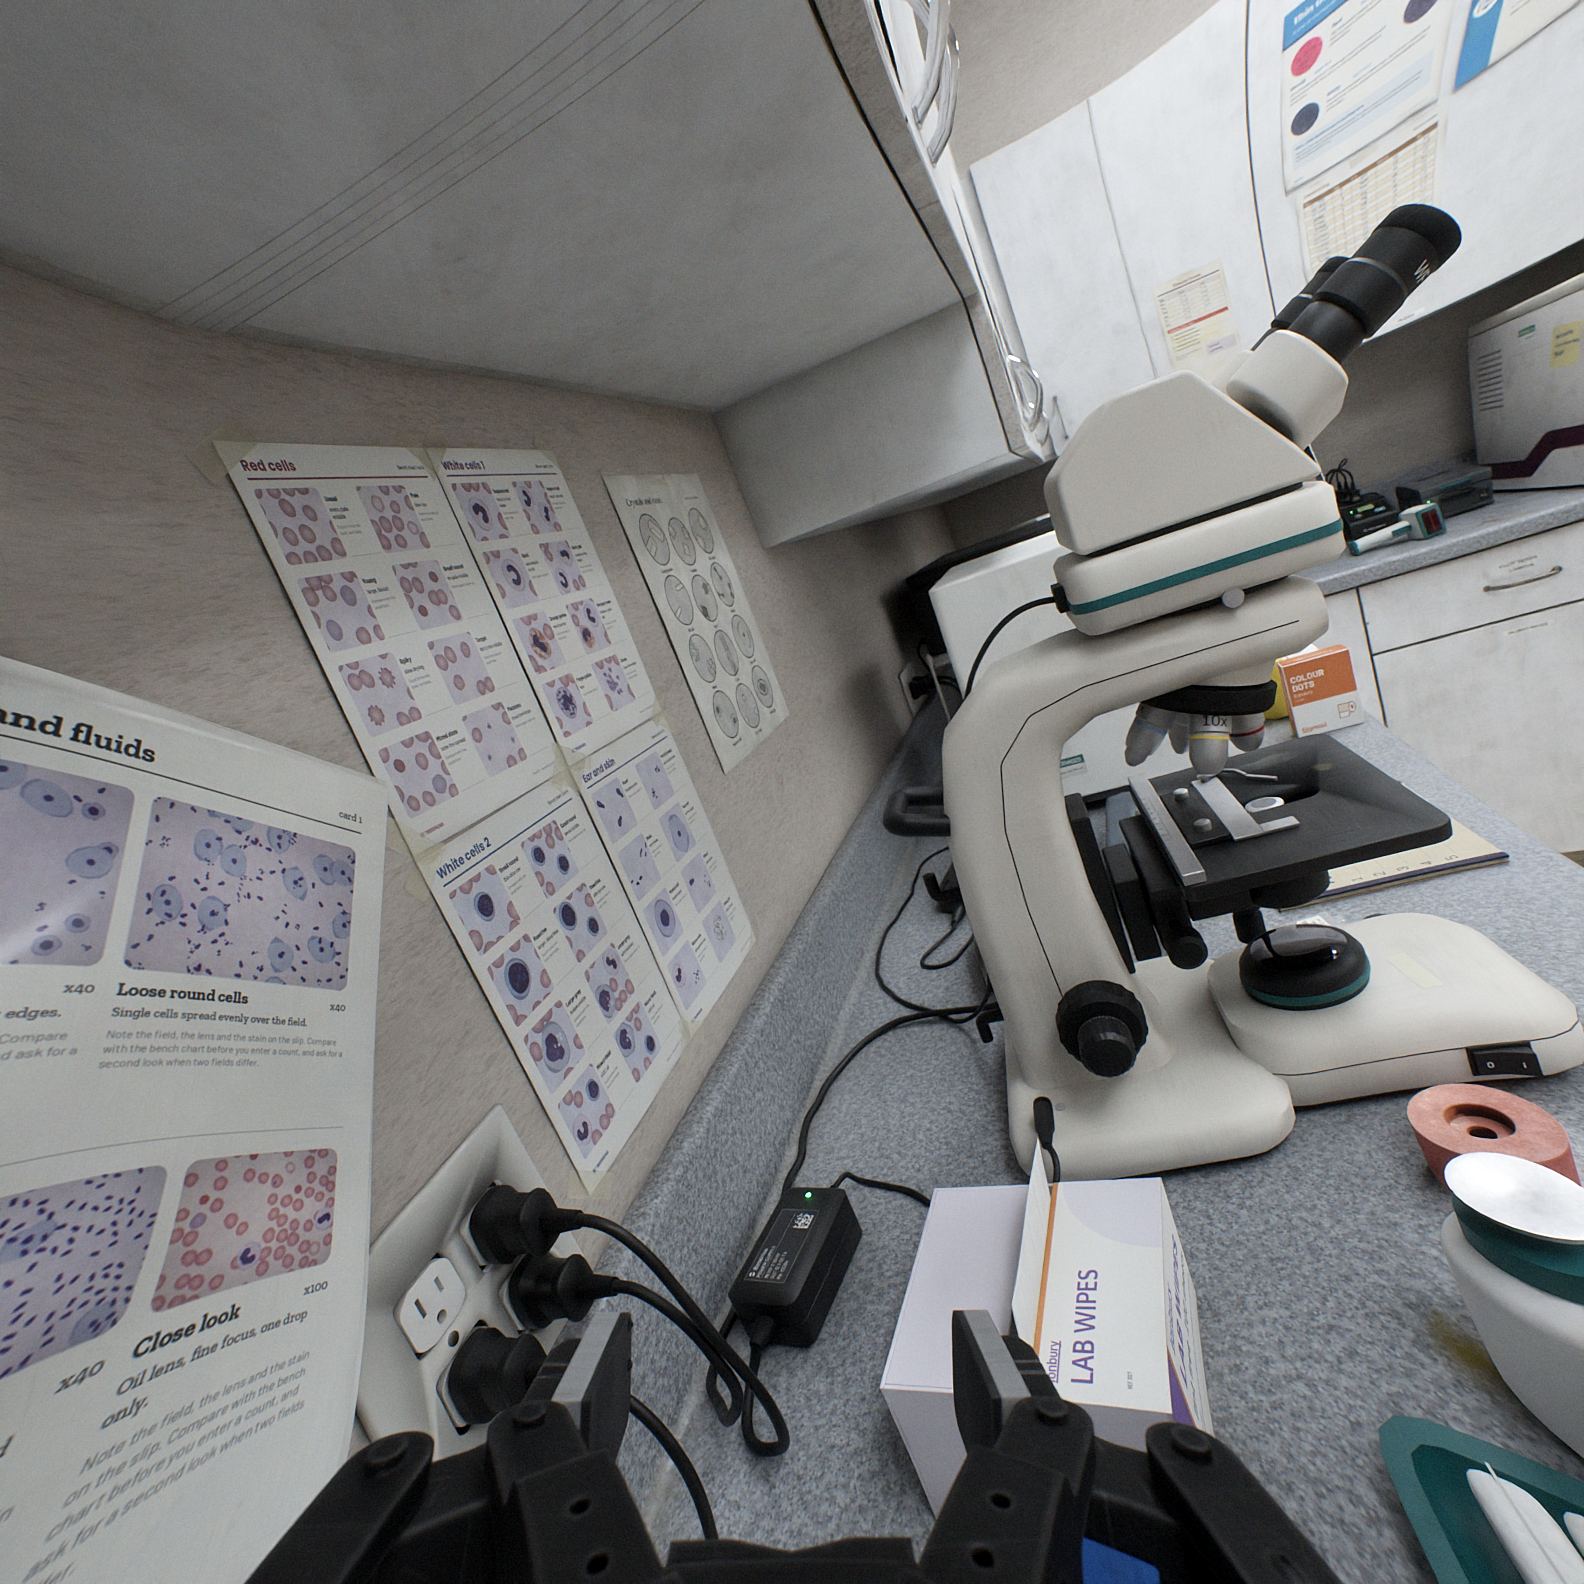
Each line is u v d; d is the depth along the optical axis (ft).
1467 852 2.358
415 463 1.707
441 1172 1.323
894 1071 2.407
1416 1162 1.554
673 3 1.039
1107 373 7.128
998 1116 2.081
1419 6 6.123
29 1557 0.862
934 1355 1.244
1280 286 6.613
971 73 7.564
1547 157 6.179
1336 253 6.466
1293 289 6.599
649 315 2.014
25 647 1.015
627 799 2.086
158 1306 0.919
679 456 2.944
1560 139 6.156
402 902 1.412
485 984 1.521
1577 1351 1.117
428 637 1.615
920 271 2.460
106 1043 0.922
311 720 1.341
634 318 1.996
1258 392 1.412
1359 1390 1.270
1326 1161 1.617
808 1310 1.638
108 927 0.949
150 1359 0.912
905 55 2.211
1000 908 1.814
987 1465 0.373
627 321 1.999
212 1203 0.973
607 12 1.014
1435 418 7.491
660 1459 1.502
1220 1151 1.661
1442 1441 1.170
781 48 1.183
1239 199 6.514
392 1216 1.241
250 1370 0.977
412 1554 0.398
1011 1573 0.322
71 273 1.175
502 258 1.460
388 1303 1.183
